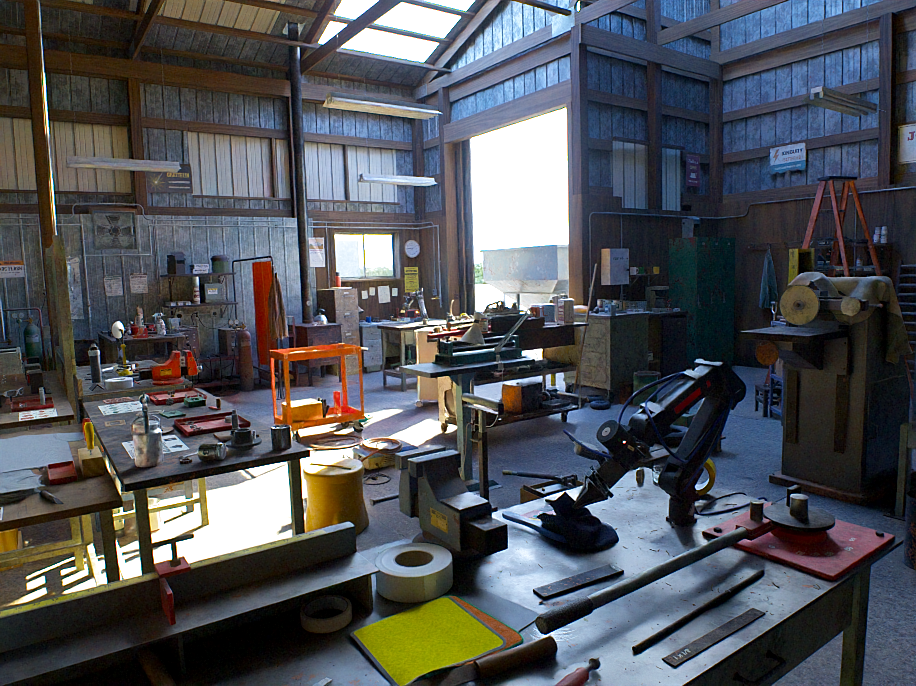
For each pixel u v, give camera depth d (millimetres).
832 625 1355
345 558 1240
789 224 8688
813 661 2369
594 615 1149
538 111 8428
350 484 3658
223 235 9241
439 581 1232
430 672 954
